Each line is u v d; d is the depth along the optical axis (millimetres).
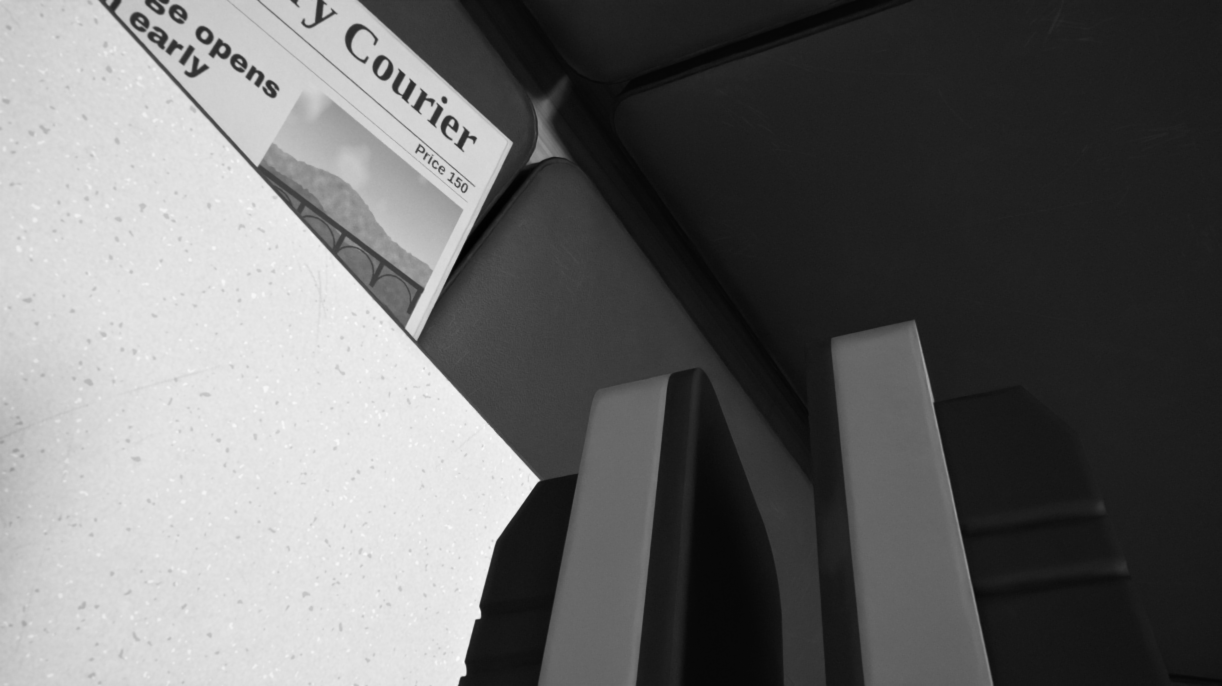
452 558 290
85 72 232
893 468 57
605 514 61
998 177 602
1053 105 555
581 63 674
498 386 665
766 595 77
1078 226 604
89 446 229
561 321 702
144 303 238
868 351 65
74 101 230
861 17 574
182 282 244
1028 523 57
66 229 228
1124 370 668
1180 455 701
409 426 283
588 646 54
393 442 279
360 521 272
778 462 854
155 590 237
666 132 683
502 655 61
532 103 707
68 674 224
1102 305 638
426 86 629
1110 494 757
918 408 60
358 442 272
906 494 55
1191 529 748
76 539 226
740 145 664
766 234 710
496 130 663
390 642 276
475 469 297
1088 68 533
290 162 569
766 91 629
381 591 275
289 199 567
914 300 698
